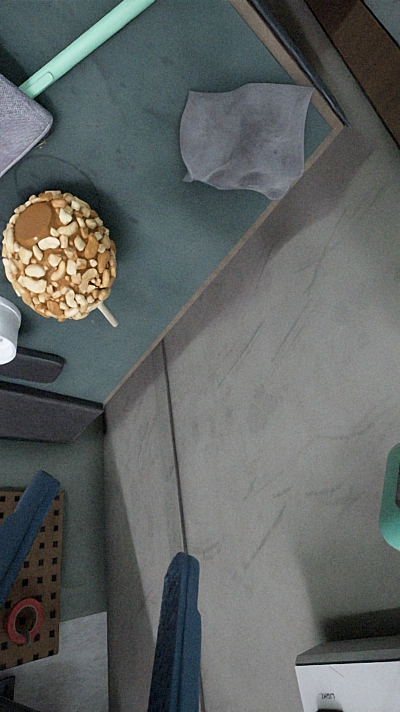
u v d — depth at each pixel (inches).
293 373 17.24
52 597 24.93
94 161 12.43
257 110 11.16
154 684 5.19
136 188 13.54
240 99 11.26
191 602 5.86
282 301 18.62
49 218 11.24
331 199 17.25
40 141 11.06
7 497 25.73
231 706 16.72
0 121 9.80
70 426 26.91
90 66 10.30
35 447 29.24
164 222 14.99
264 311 19.55
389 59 15.50
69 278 11.56
